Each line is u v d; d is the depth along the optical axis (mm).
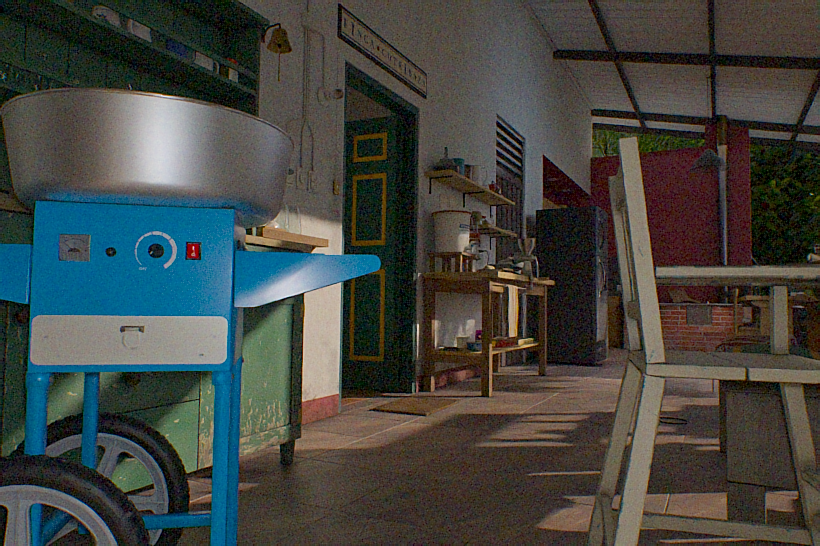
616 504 1924
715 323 8565
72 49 2018
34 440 954
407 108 4261
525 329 6757
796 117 8724
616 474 1305
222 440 1013
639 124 10855
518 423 3227
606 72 8542
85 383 1234
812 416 1634
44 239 968
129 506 944
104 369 977
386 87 3983
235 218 1054
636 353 1178
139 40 2033
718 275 951
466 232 4408
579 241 6480
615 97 9577
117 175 924
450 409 3632
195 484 2075
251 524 1709
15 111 954
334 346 3395
